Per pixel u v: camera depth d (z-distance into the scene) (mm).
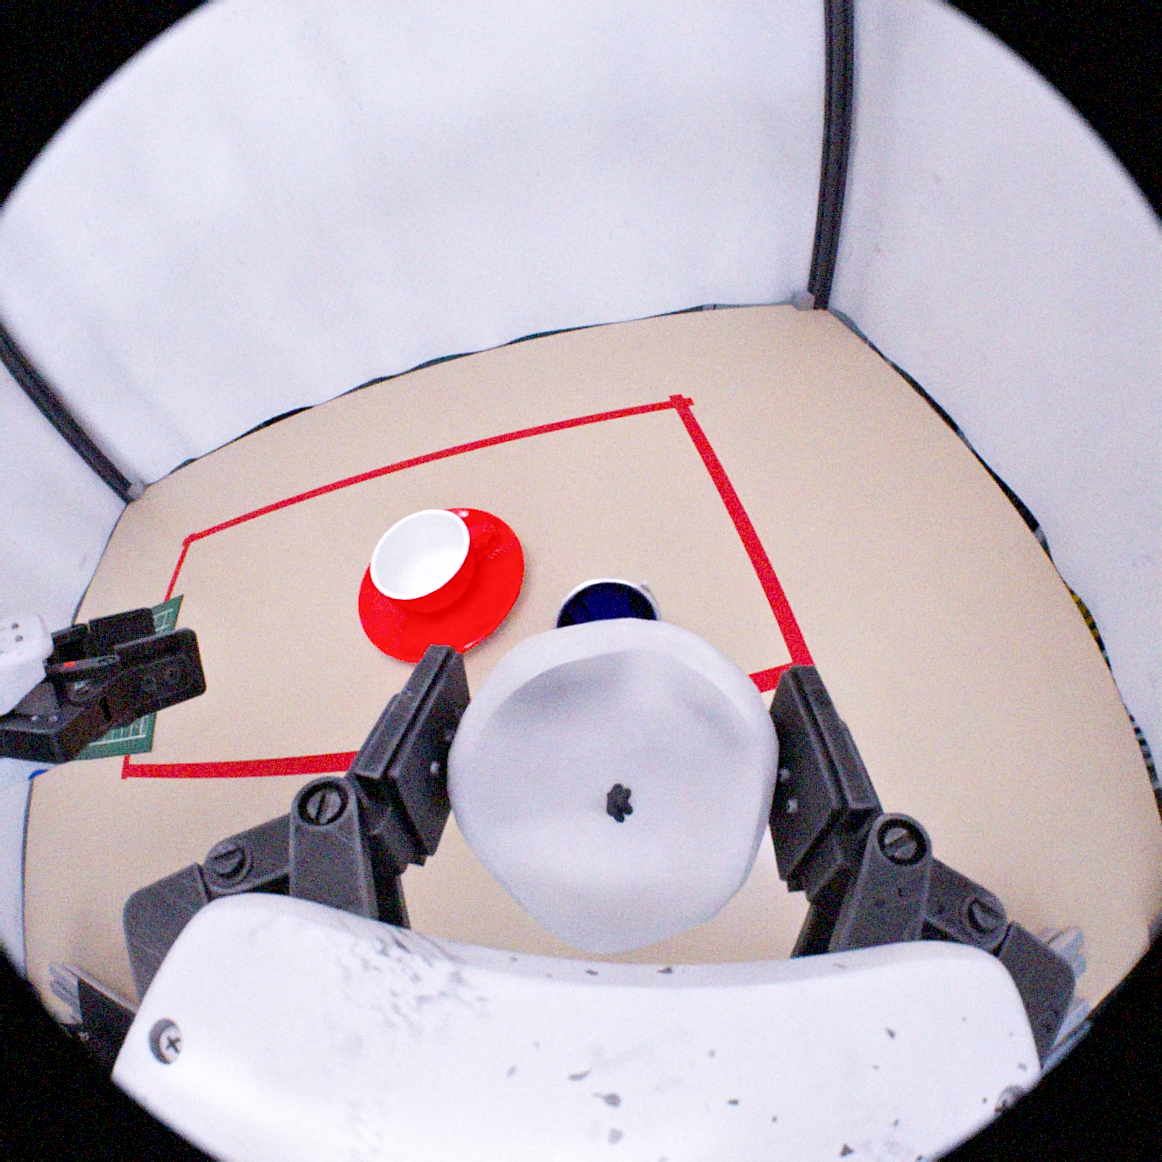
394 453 537
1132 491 199
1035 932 157
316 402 659
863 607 336
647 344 594
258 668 390
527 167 434
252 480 578
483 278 560
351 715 350
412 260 520
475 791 83
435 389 609
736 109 375
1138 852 145
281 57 228
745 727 79
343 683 368
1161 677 176
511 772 83
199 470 645
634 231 526
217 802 314
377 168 396
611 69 329
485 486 475
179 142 256
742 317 617
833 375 511
